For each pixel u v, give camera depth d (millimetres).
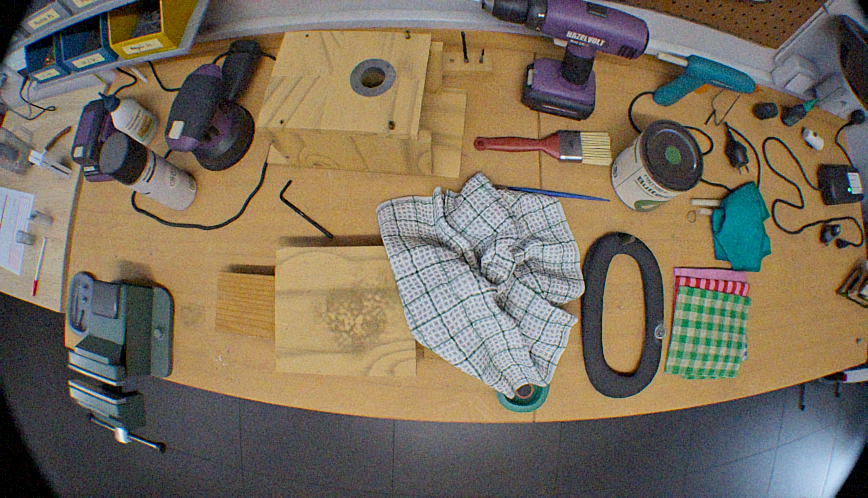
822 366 566
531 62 676
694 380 569
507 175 632
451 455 1365
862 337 575
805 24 447
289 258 549
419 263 534
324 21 607
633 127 655
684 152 524
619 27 438
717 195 634
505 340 528
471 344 508
